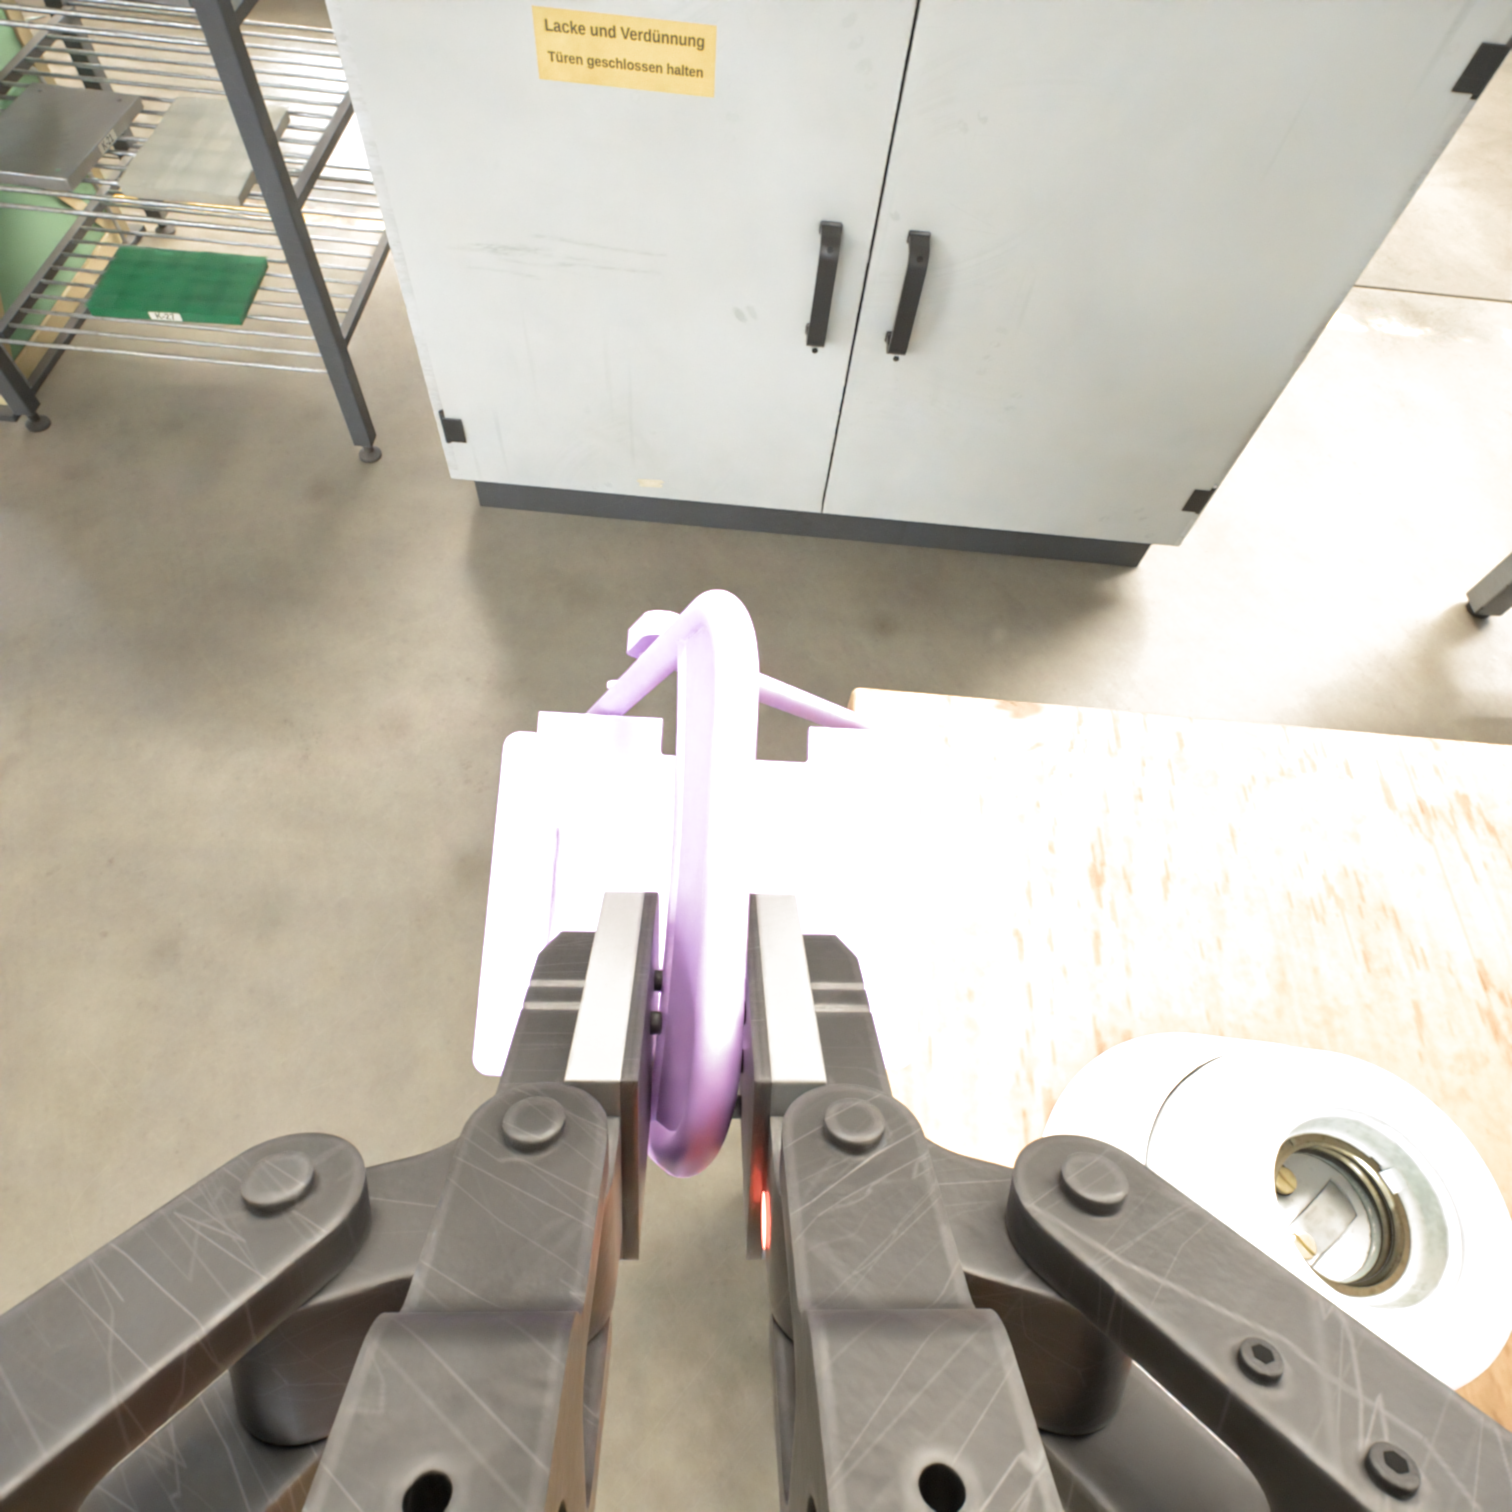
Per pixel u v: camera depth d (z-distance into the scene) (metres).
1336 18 0.828
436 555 1.422
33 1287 0.916
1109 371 1.144
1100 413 1.197
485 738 1.266
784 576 1.452
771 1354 0.084
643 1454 0.885
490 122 0.939
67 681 1.264
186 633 1.317
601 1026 0.092
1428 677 1.443
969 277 1.051
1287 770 0.296
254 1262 0.065
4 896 1.109
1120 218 0.986
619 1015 0.093
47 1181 0.963
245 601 1.353
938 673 1.378
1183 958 0.261
